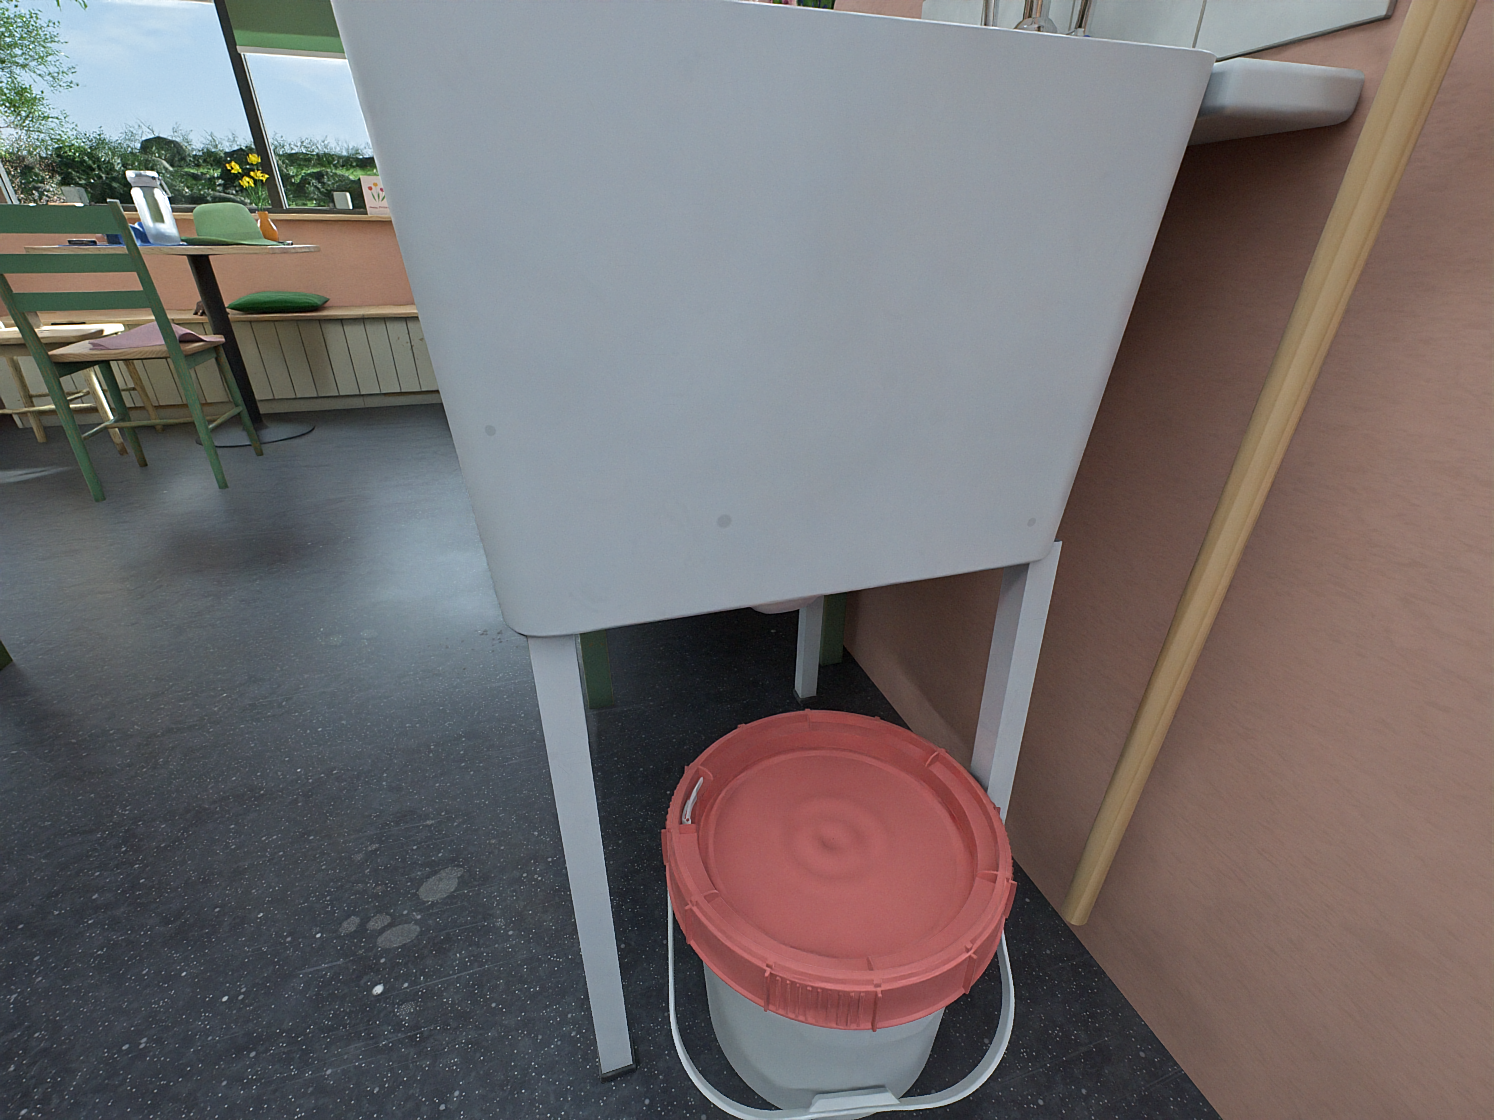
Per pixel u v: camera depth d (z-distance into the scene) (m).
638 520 0.412
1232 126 0.439
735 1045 0.633
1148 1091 0.650
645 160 0.320
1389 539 0.442
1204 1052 0.640
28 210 1.763
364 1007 0.720
